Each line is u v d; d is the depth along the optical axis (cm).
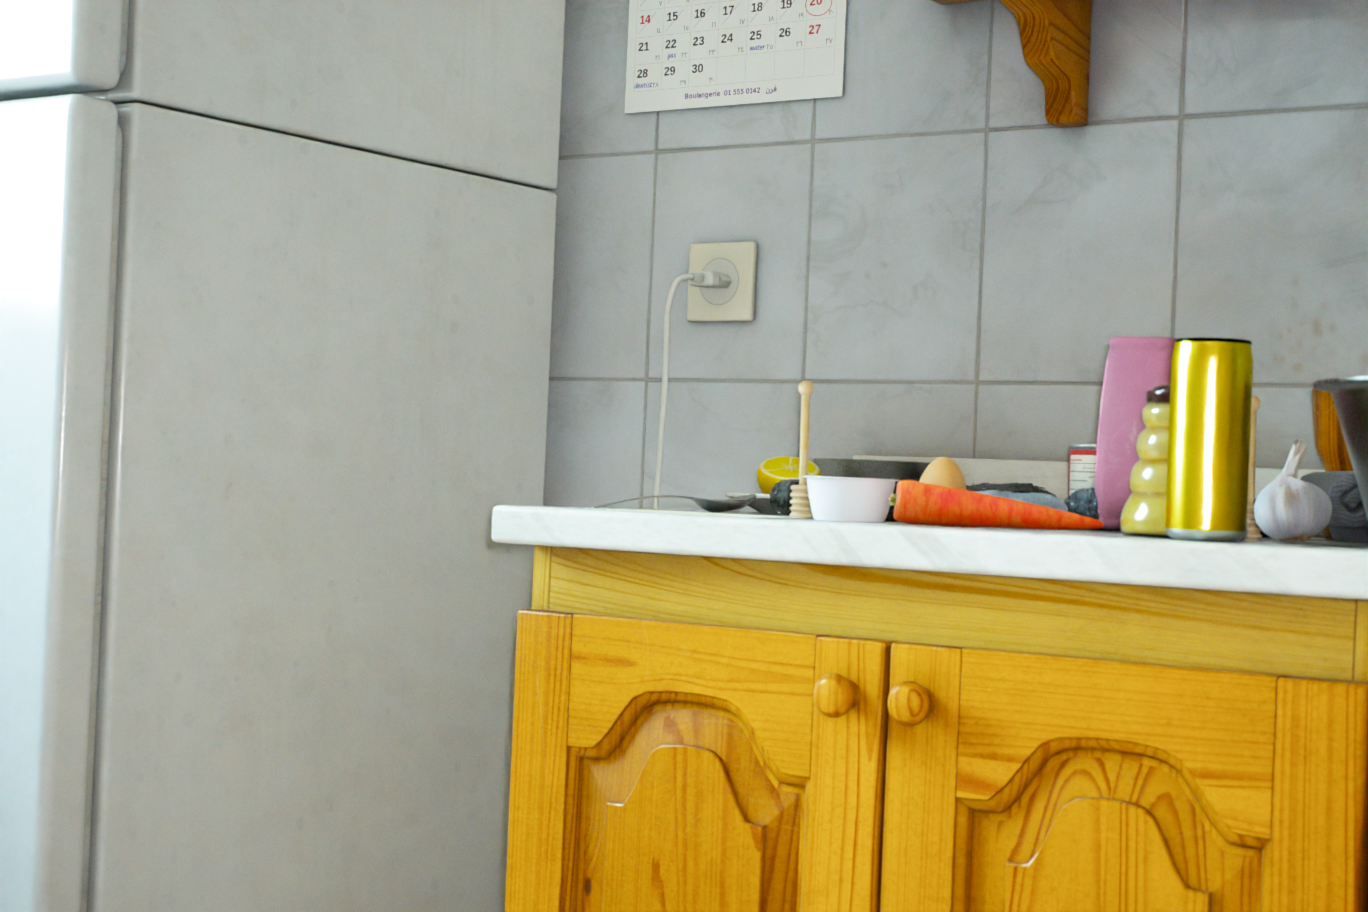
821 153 224.9
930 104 217.6
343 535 212.2
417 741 221.8
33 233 187.0
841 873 155.9
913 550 150.9
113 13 187.4
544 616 172.5
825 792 157.0
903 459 215.6
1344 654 137.8
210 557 198.2
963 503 157.7
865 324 221.0
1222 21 200.2
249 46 200.4
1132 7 205.4
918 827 152.5
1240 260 198.3
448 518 224.8
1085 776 146.2
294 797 207.7
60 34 185.9
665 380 223.5
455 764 226.7
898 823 153.4
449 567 225.1
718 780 162.5
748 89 229.9
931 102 217.6
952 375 215.1
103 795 189.0
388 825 218.6
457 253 224.8
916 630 155.6
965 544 148.6
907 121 219.1
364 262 213.6
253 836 203.5
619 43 240.6
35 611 185.0
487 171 228.5
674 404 234.5
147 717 192.6
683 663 164.6
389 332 216.8
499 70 229.5
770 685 160.0
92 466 186.9
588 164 242.5
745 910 160.7
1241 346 142.6
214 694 199.0
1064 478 205.5
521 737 173.5
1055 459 208.3
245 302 200.9
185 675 196.1
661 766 165.6
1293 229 195.6
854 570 158.8
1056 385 208.6
